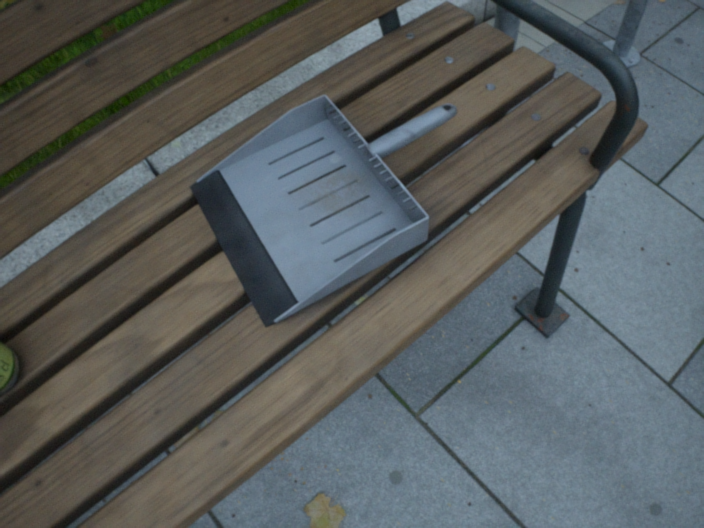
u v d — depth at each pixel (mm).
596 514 881
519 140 723
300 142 742
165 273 657
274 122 714
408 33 850
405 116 775
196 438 553
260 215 684
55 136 598
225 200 698
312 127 755
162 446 564
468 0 1429
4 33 509
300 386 575
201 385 582
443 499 919
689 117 1320
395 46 837
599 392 990
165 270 659
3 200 593
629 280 1101
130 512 517
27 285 663
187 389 581
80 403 579
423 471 946
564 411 978
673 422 947
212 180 717
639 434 943
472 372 1031
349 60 827
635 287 1092
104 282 657
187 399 575
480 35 840
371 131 749
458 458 954
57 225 1127
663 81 1392
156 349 607
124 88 622
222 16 652
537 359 1033
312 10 724
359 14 773
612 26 1520
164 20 610
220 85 699
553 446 948
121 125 642
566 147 712
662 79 1396
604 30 1511
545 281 966
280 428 554
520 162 715
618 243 1147
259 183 710
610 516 877
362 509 920
